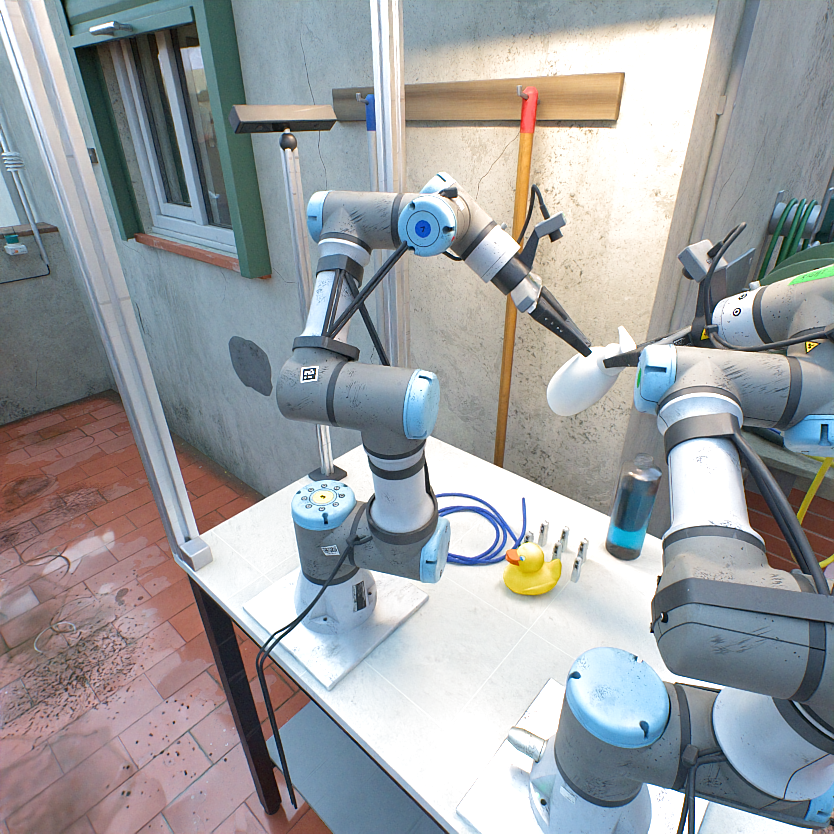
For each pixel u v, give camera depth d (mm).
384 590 854
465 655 762
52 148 607
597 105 911
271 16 1351
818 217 1466
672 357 447
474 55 1037
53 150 608
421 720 681
